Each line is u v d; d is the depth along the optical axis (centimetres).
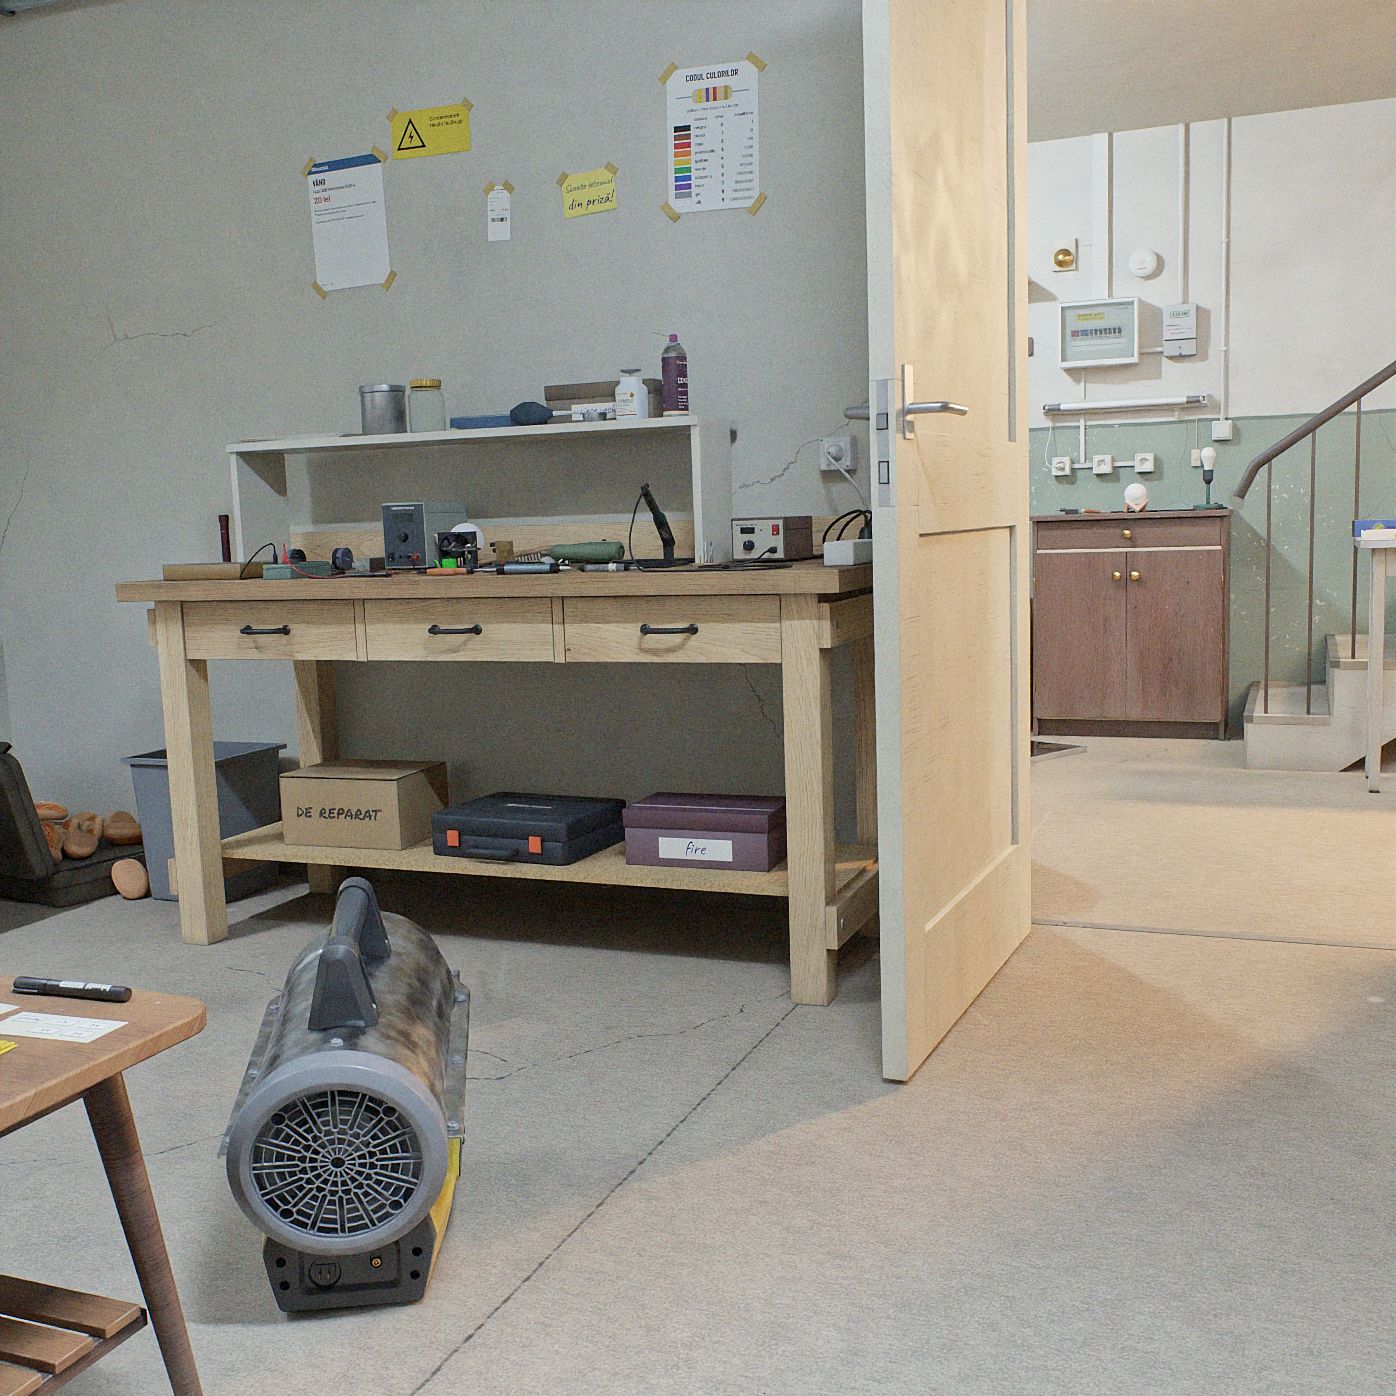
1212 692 541.2
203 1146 217.1
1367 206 534.7
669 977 288.7
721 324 319.1
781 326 314.1
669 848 294.5
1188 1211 187.0
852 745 320.7
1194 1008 261.1
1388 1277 169.8
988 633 274.5
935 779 244.7
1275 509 559.9
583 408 316.2
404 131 341.4
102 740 401.1
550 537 338.2
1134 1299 166.9
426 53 336.9
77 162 378.2
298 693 358.5
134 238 374.6
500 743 354.0
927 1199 192.7
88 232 379.8
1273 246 548.1
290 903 355.4
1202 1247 178.0
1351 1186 192.3
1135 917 318.9
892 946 227.9
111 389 383.9
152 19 363.7
